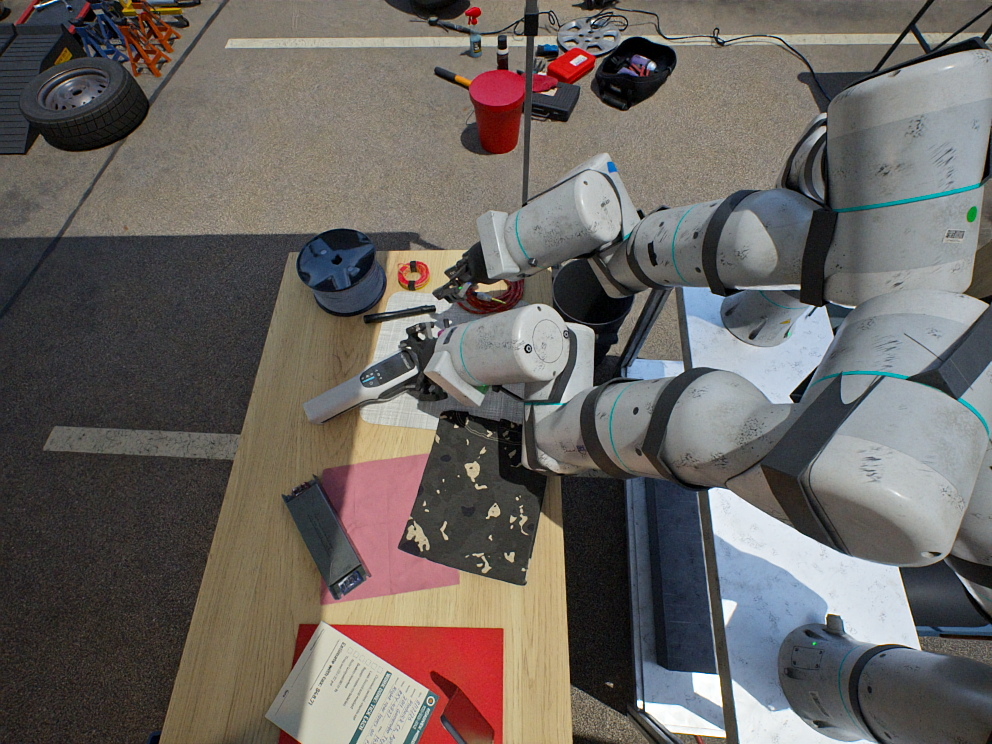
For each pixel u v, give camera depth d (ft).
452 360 2.078
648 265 1.965
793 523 1.030
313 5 10.025
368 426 2.743
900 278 1.183
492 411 2.747
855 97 1.129
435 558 2.352
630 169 7.514
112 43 9.394
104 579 5.098
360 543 2.453
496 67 8.824
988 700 1.430
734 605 2.505
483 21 9.511
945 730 1.506
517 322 1.746
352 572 2.376
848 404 0.926
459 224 7.143
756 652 2.408
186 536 5.264
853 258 1.244
